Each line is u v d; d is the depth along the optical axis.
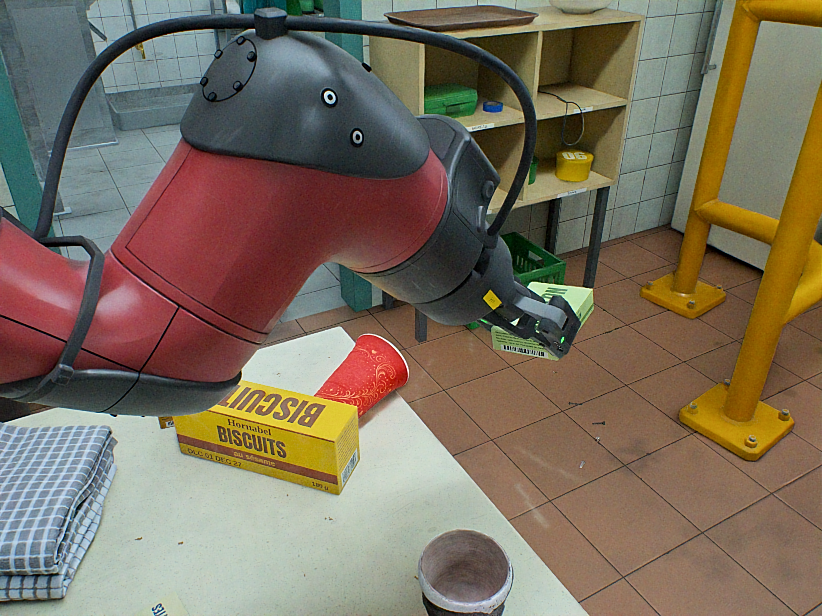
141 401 0.295
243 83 0.282
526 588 0.587
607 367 2.123
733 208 2.203
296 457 0.669
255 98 0.280
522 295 0.461
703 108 2.636
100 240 2.918
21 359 0.263
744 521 1.596
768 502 1.646
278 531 0.640
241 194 0.287
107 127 3.992
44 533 0.555
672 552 1.520
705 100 2.619
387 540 0.631
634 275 2.644
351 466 0.697
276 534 0.637
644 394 2.006
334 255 0.339
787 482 1.703
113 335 0.279
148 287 0.287
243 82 0.282
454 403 1.971
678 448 1.808
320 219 0.306
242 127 0.281
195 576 0.597
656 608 1.399
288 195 0.292
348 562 0.610
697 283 2.519
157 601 0.558
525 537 1.556
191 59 4.875
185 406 0.312
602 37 2.204
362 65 0.315
